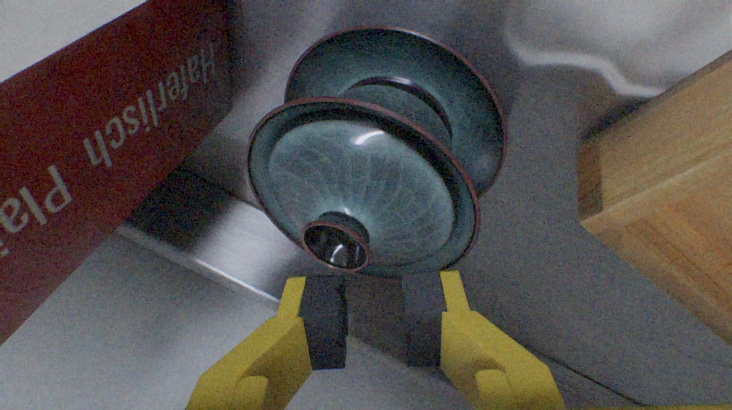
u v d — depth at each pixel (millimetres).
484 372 78
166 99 183
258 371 85
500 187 224
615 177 154
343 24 188
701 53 152
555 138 194
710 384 282
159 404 261
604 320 271
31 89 121
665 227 171
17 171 127
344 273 301
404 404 314
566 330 292
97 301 282
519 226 239
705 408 62
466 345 89
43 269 152
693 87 148
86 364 260
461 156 204
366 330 282
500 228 245
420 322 96
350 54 184
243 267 277
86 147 150
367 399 307
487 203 234
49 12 135
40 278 153
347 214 156
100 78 144
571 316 279
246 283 272
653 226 166
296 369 97
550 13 159
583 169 173
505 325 312
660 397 312
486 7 164
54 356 257
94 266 294
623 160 156
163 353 278
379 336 283
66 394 249
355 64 188
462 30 173
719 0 139
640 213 144
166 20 164
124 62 151
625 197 144
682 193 134
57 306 272
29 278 148
